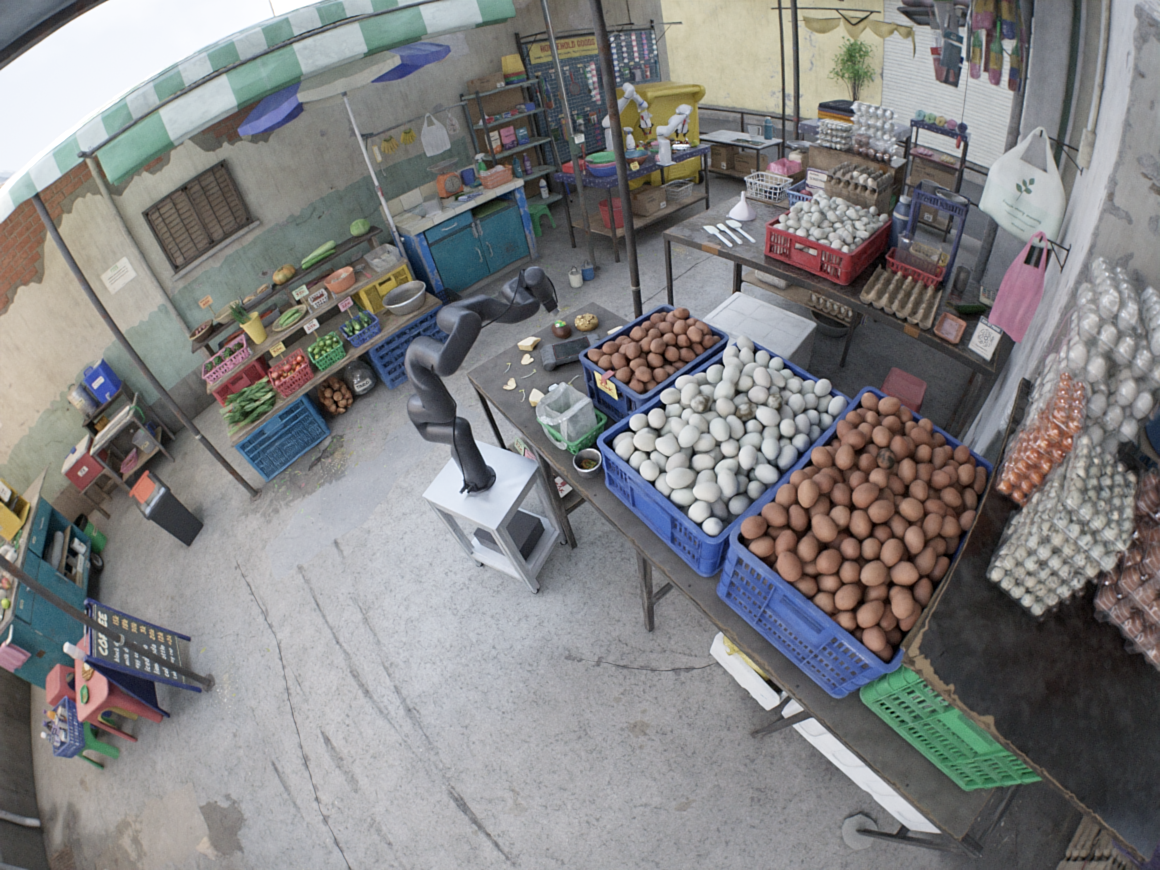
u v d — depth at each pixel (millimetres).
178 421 3392
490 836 1220
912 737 649
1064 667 406
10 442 1994
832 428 947
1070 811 605
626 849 1138
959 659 503
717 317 2476
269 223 3232
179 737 1474
